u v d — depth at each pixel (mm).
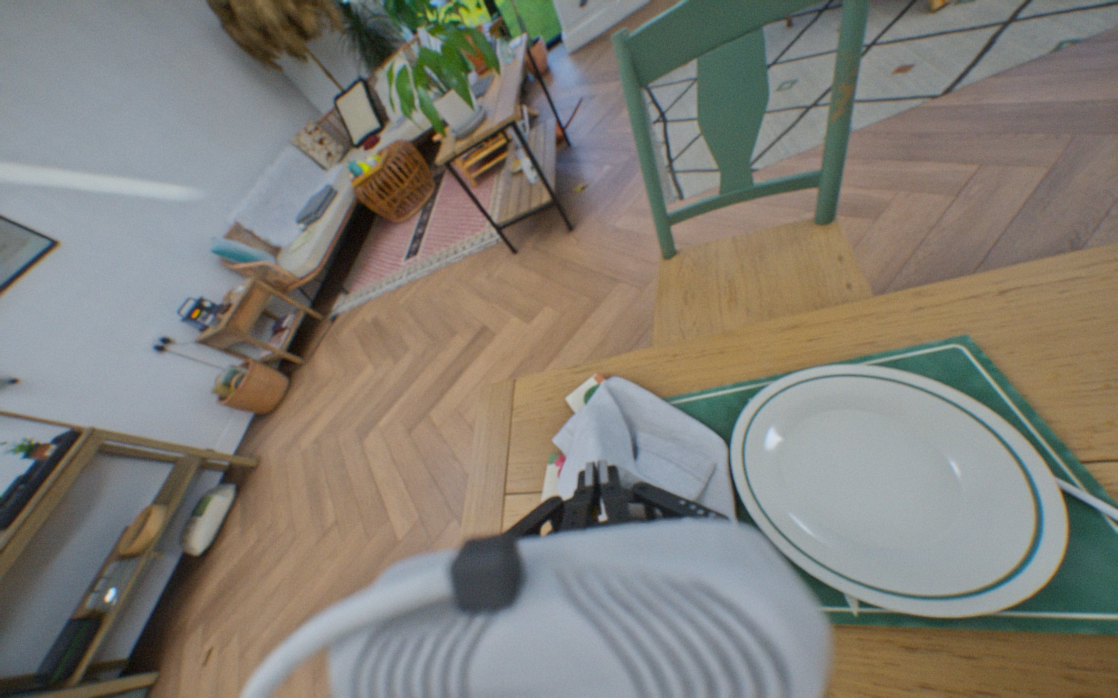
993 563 224
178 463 2234
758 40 551
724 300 749
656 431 380
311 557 1631
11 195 1966
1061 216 893
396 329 2303
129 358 2232
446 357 1882
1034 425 254
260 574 1751
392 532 1465
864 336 338
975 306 308
